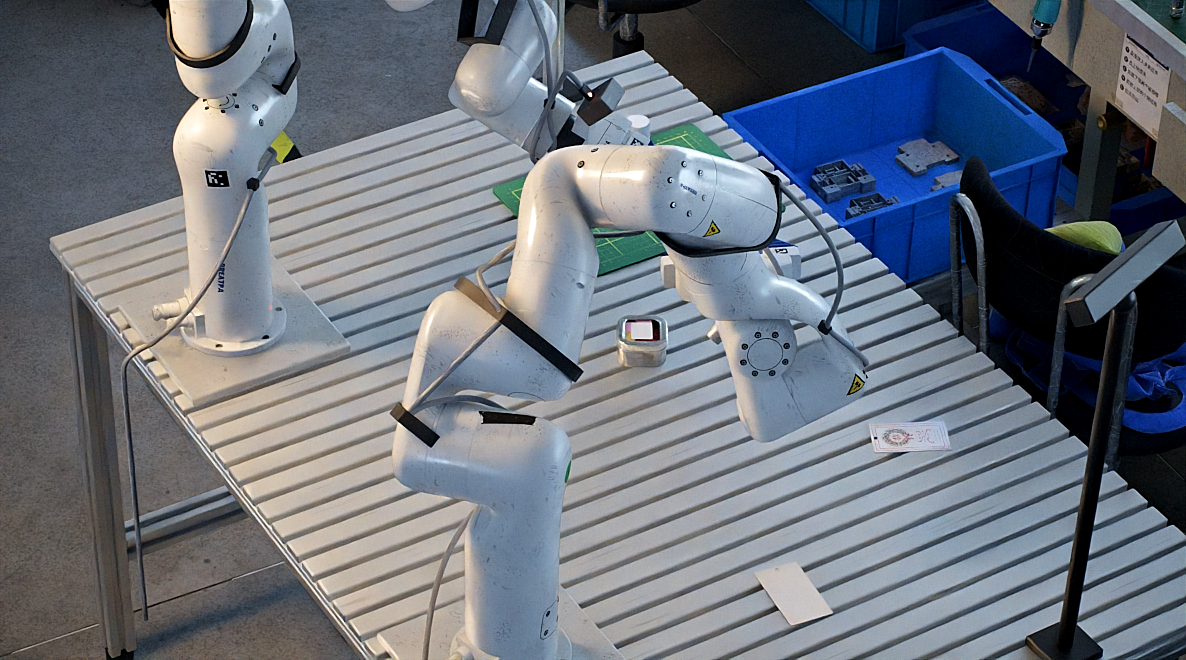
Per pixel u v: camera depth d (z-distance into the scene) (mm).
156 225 3791
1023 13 4422
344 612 3254
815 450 3481
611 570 3330
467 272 3735
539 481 2979
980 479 3447
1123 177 5134
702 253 3144
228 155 3405
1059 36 4356
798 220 3838
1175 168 4079
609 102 3449
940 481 3443
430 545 3340
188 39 3337
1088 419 3818
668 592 3290
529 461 2976
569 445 3011
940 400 3556
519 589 3068
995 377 3592
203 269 3521
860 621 3261
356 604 3264
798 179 4142
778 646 3228
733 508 3400
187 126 3411
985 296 3742
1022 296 3698
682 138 3960
